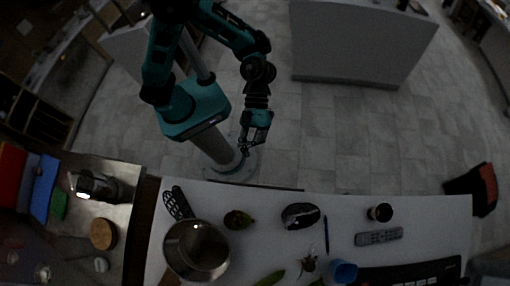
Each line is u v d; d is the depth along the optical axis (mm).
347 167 1434
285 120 1698
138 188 722
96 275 585
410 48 1053
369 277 408
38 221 761
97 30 2151
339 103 1655
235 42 436
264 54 473
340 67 1514
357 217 518
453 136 1253
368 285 393
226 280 520
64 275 486
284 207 582
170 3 311
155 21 362
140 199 760
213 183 657
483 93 1256
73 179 803
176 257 554
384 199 517
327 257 492
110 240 609
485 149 1066
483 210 617
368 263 449
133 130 2013
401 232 446
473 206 735
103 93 2437
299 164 1528
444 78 1486
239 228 536
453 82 1437
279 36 2137
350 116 1587
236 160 1498
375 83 1579
